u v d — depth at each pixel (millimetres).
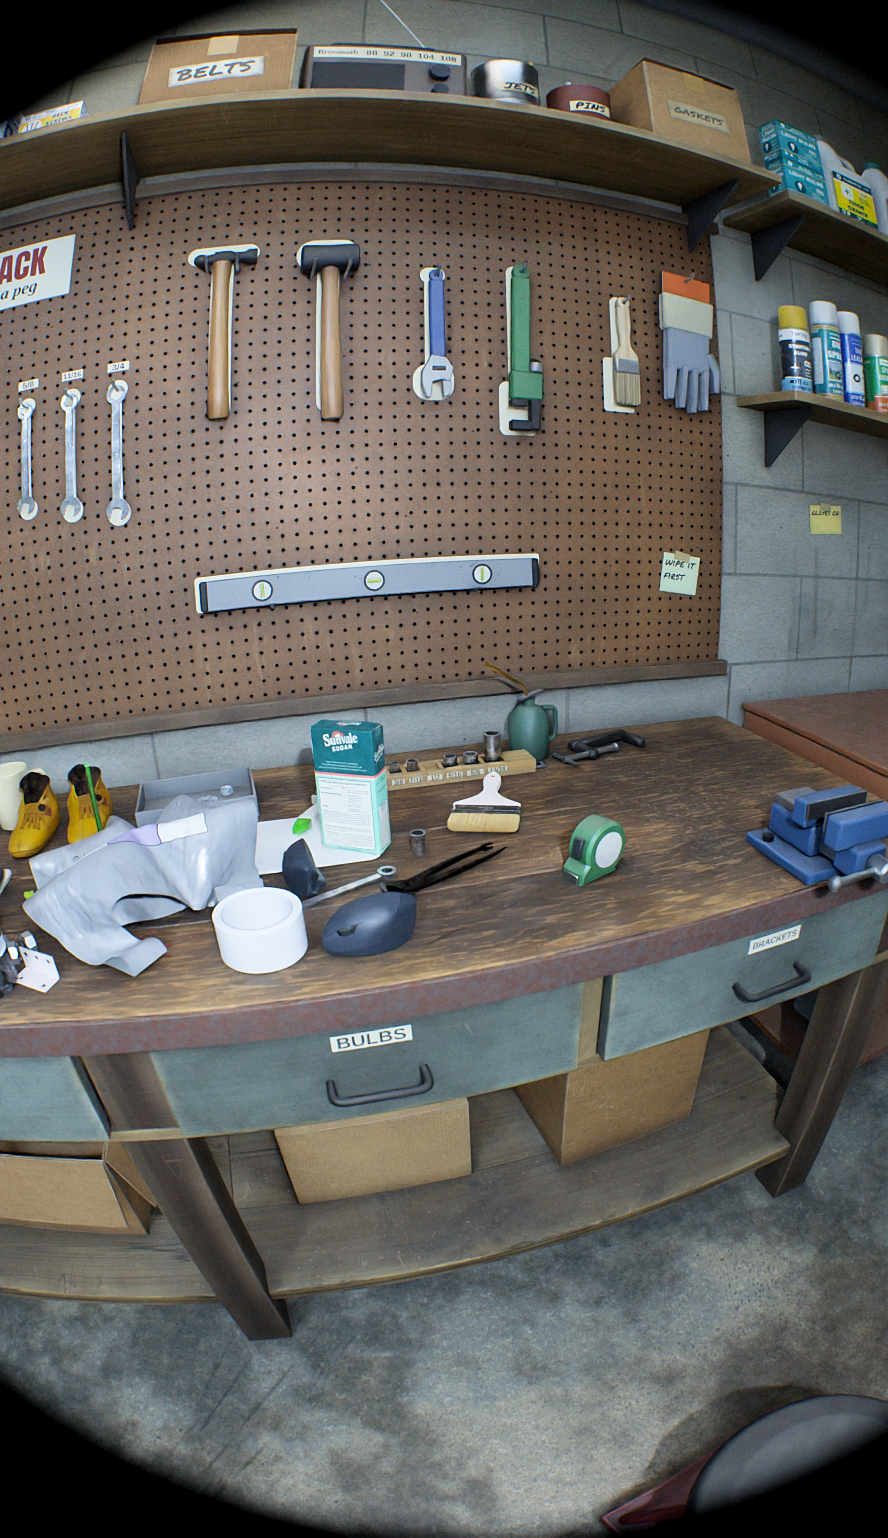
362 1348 955
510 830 1028
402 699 1321
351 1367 909
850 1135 1383
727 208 1184
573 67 971
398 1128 1117
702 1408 780
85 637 1114
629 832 1025
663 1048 1204
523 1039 805
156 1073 701
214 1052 688
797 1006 1594
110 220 860
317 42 819
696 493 1373
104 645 1130
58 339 918
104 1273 881
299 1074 729
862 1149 1331
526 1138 1304
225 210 926
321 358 1052
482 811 1074
